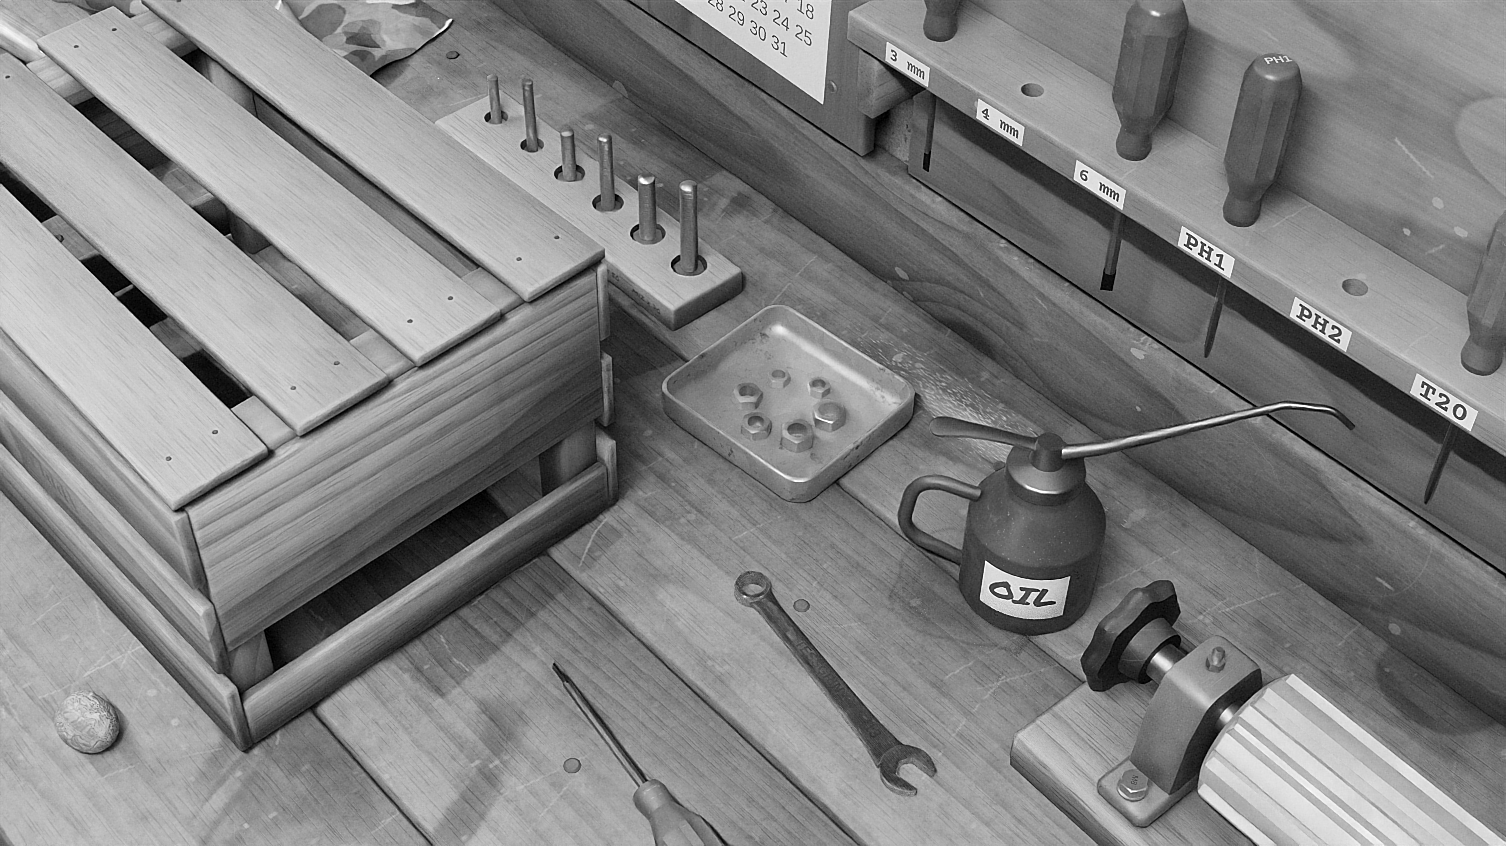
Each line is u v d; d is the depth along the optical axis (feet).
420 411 3.305
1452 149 3.033
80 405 3.119
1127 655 3.297
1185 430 3.382
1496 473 3.278
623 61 4.774
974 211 4.018
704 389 4.121
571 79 4.914
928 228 4.154
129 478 3.093
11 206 3.423
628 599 3.736
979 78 3.542
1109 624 3.262
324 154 4.060
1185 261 3.612
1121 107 3.302
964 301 4.180
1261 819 3.071
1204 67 3.347
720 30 4.342
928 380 4.169
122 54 3.815
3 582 3.744
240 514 3.122
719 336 4.257
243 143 3.621
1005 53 3.598
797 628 3.667
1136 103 3.271
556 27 4.942
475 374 3.357
